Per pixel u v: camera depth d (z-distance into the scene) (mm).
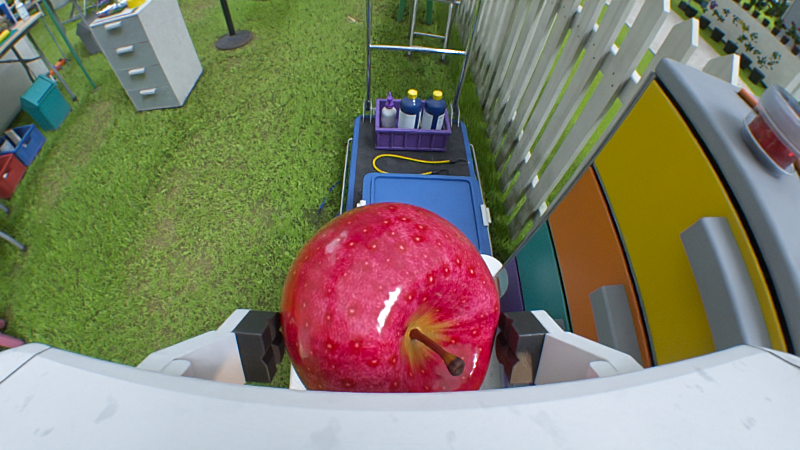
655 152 170
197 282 1198
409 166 1298
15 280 1090
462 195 1006
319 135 1617
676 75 145
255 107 1713
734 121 128
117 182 1415
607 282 219
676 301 151
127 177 1420
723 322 104
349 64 1947
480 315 92
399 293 75
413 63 1992
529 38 1104
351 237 85
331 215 1387
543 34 973
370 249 80
